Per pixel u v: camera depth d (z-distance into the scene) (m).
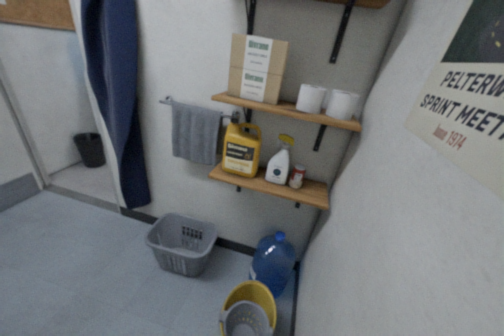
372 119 0.844
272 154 1.257
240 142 1.079
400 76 0.686
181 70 1.158
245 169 1.147
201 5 0.992
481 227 0.289
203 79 1.151
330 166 1.203
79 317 1.191
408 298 0.390
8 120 1.632
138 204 1.640
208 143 1.230
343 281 0.705
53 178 2.175
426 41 0.577
